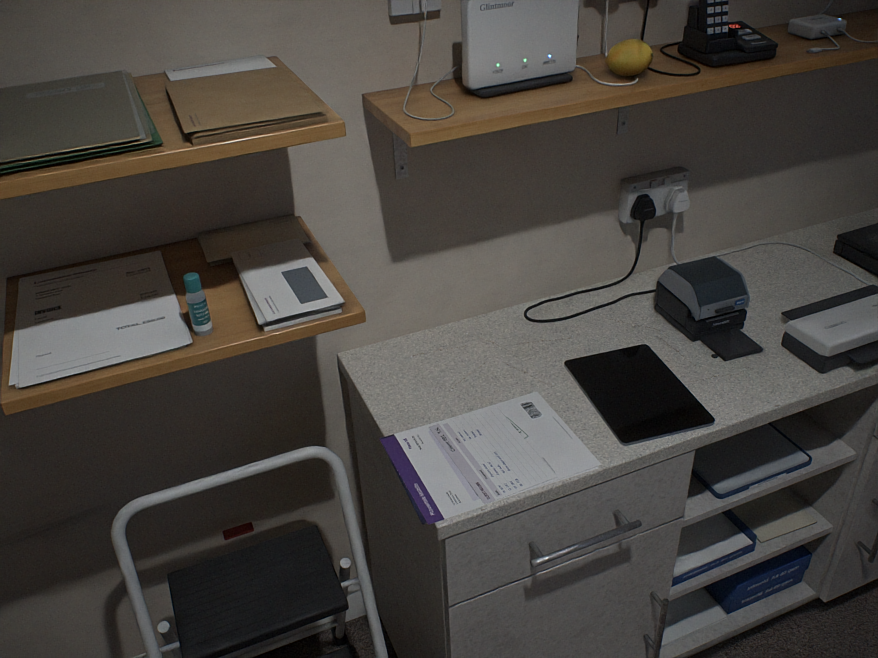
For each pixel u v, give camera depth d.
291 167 1.350
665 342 1.554
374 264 1.507
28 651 1.636
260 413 1.572
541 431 1.352
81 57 1.145
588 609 1.460
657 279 1.754
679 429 1.329
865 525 1.733
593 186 1.620
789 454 1.603
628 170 1.635
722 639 1.778
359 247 1.477
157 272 1.234
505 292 1.666
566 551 1.272
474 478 1.264
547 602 1.397
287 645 1.906
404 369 1.517
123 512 1.320
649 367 1.474
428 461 1.302
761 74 1.365
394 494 1.449
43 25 1.107
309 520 1.765
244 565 1.524
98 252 1.292
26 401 0.994
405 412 1.410
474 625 1.345
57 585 1.584
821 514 1.766
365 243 1.478
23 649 1.629
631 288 1.727
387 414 1.407
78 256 1.282
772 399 1.397
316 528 1.595
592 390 1.425
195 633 1.403
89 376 1.021
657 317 1.629
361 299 1.534
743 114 1.682
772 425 1.679
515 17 1.248
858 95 1.787
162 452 1.527
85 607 1.638
